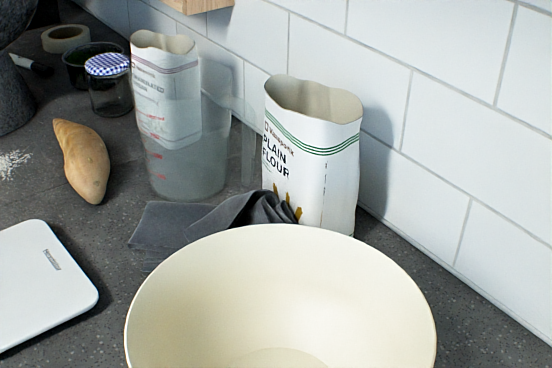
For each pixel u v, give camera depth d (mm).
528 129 498
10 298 563
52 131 861
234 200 666
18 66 1051
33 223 659
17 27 775
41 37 1105
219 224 661
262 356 535
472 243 601
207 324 529
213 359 519
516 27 472
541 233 524
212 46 893
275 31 749
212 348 523
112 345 545
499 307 593
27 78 1009
